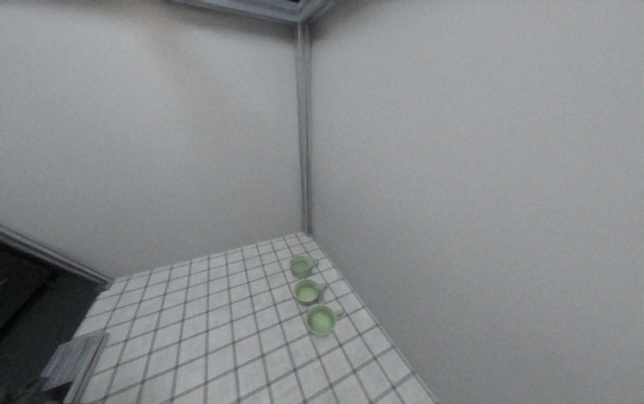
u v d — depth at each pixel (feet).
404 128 0.842
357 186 1.338
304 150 1.857
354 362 1.489
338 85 1.163
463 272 0.810
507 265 0.651
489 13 0.498
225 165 1.727
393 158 0.956
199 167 1.644
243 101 1.429
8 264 3.807
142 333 1.640
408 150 0.860
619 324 0.470
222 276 2.204
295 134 1.790
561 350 0.592
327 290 2.069
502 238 0.638
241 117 1.501
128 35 1.004
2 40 0.872
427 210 0.873
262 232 2.624
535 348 0.656
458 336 0.950
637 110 0.365
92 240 1.718
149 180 1.554
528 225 0.566
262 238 2.720
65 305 4.163
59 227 1.529
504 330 0.732
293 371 1.429
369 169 1.156
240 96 1.399
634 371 0.473
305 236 2.921
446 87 0.643
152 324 1.708
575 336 0.552
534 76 0.464
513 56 0.485
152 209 1.741
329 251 2.418
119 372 1.399
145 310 1.822
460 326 0.918
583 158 0.439
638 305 0.436
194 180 1.708
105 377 1.372
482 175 0.631
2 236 1.358
